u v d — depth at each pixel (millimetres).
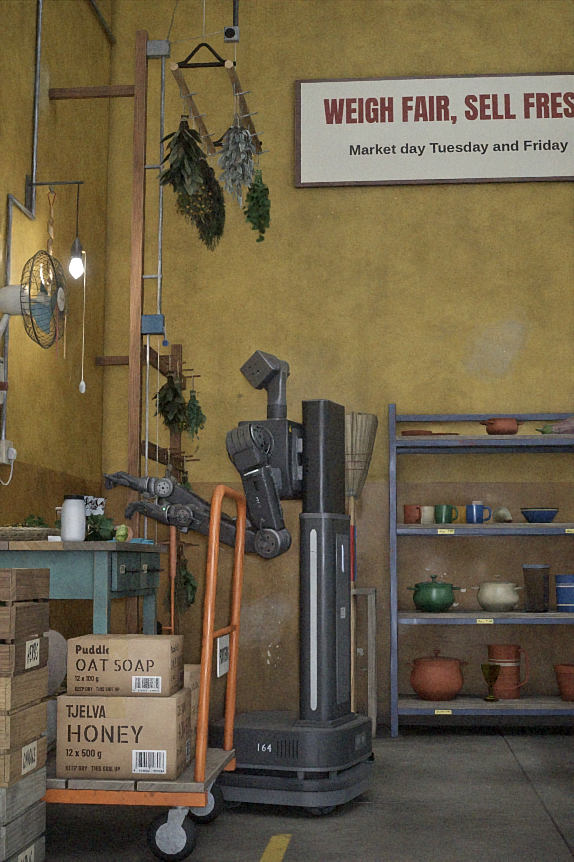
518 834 3145
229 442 3495
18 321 4349
